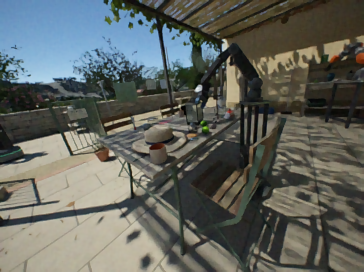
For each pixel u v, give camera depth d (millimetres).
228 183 796
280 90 3879
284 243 826
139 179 1615
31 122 4360
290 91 3731
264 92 4173
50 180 1816
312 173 1385
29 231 1104
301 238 841
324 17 2929
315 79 3302
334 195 1110
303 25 3175
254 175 456
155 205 1215
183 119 1406
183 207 1161
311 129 2505
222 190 748
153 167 563
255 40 3906
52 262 868
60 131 2412
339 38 2882
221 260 781
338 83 2460
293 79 3607
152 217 1101
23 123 4197
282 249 798
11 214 1305
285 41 3476
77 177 1813
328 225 896
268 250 801
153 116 5881
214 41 3774
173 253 842
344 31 2810
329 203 1046
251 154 431
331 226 888
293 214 994
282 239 848
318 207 1026
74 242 976
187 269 759
